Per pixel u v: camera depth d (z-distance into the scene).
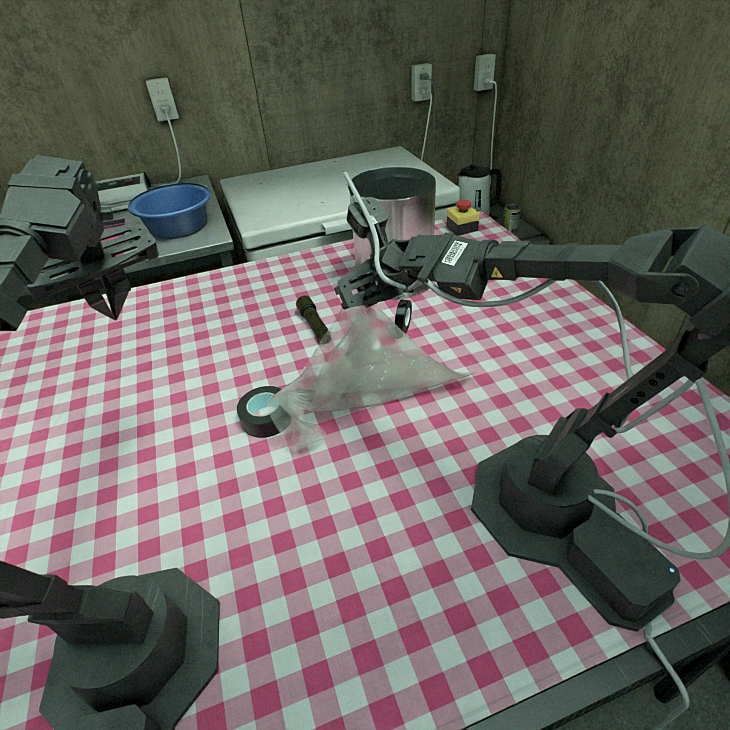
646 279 0.425
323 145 1.968
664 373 0.496
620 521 0.616
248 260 1.554
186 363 1.052
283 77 1.774
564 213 1.933
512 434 0.856
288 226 1.515
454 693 0.573
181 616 0.624
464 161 2.232
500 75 2.051
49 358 1.092
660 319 1.640
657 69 1.409
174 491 0.807
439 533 0.725
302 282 1.270
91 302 0.606
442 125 2.093
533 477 0.669
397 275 0.642
